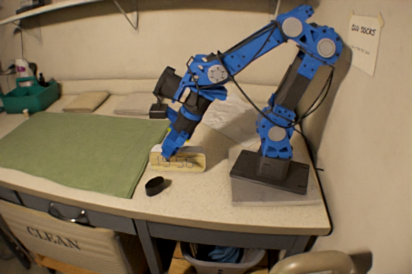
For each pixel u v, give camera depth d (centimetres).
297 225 54.2
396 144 32.7
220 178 68.9
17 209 78.6
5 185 65.3
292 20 43.4
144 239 70.3
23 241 100.8
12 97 100.9
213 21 99.3
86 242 86.3
